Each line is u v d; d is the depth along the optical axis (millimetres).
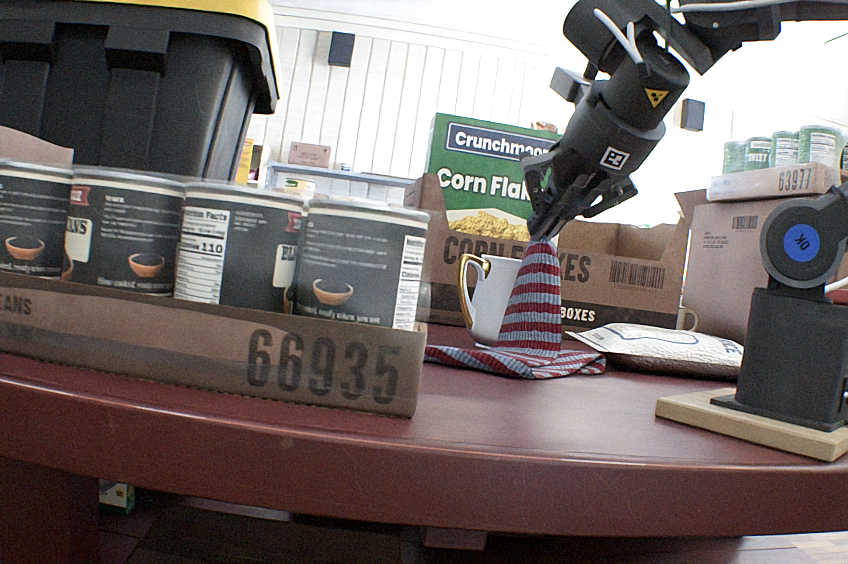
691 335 694
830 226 390
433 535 371
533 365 580
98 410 301
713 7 434
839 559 1898
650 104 485
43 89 680
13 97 674
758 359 426
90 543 629
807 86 6403
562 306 907
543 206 596
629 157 518
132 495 1425
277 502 312
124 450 303
